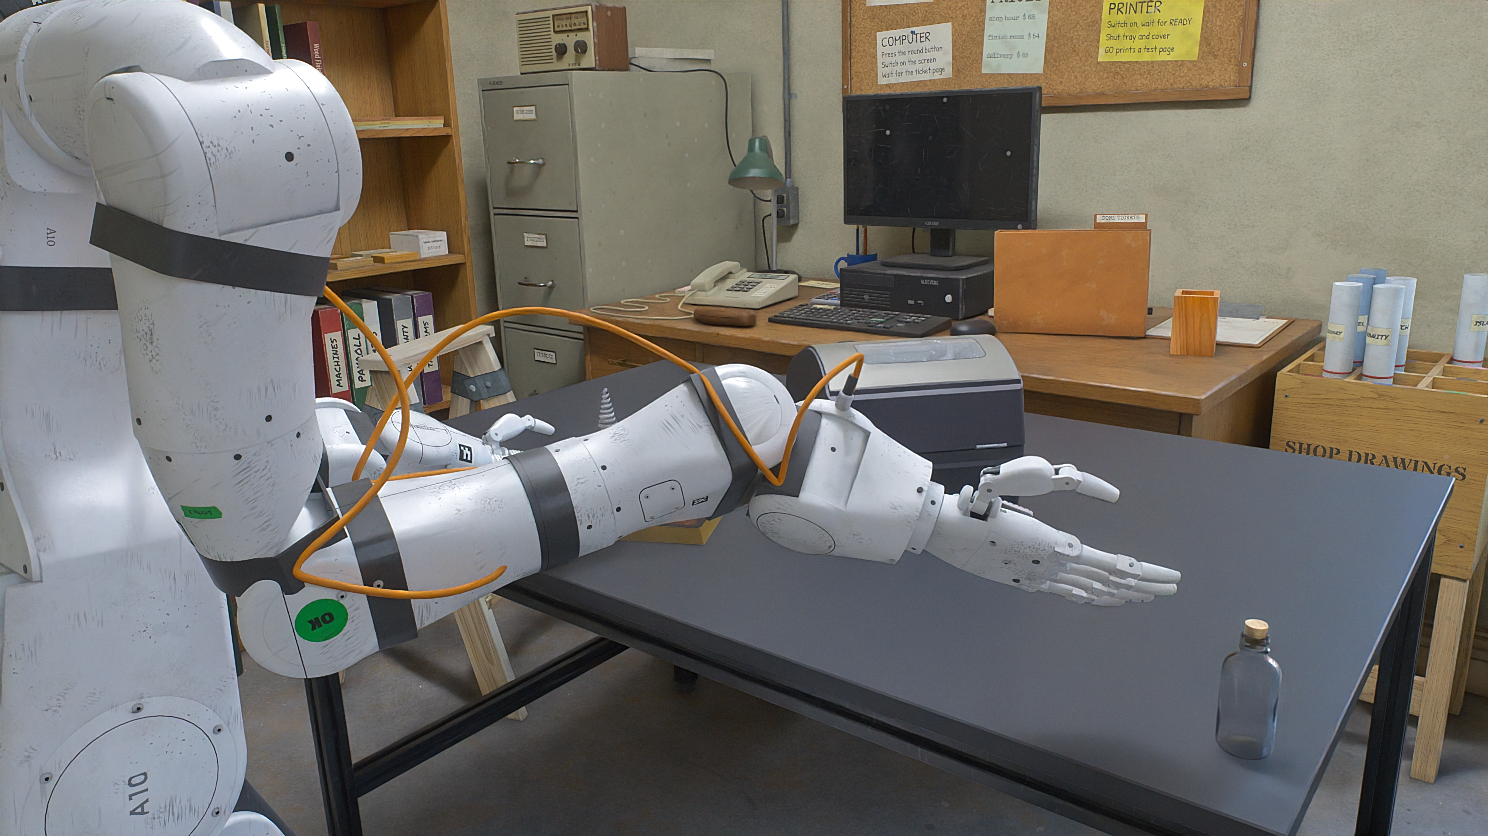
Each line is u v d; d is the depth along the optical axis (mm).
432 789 1990
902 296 2408
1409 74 2048
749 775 2000
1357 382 1837
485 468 702
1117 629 974
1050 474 716
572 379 2810
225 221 523
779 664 949
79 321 667
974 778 853
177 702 713
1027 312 2168
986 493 735
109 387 696
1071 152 2513
